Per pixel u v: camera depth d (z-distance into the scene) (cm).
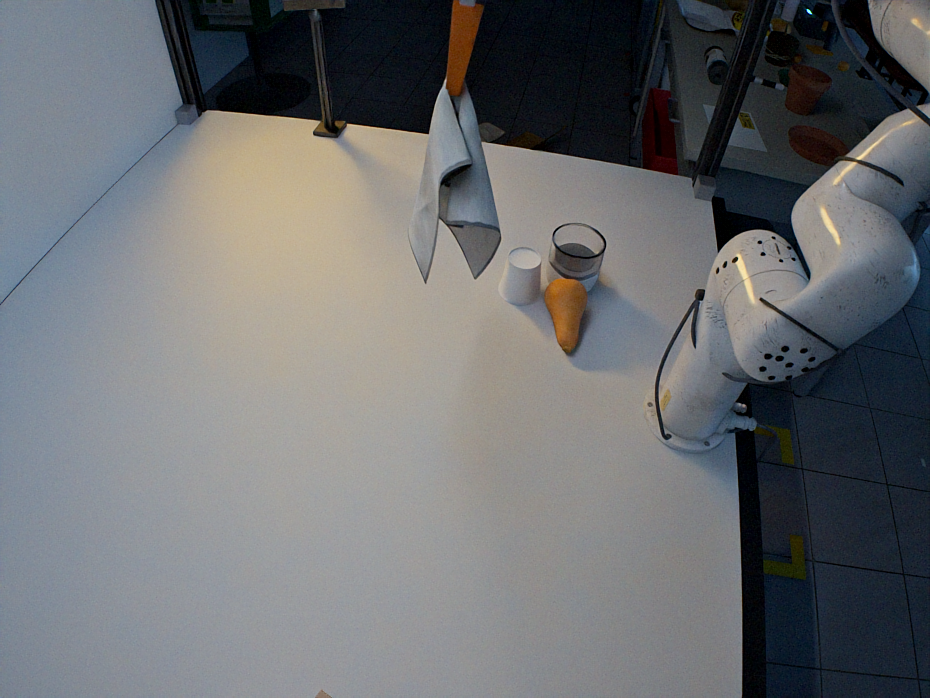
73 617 60.4
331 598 64.3
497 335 90.9
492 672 59.6
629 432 80.0
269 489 72.8
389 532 69.8
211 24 267.0
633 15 414.2
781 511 158.1
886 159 46.1
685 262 103.7
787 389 186.8
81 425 77.5
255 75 322.6
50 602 61.2
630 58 356.8
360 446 77.4
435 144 49.0
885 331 206.3
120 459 74.4
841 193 49.4
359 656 60.3
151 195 113.2
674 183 120.3
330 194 113.7
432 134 49.8
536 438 79.1
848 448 172.0
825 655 131.3
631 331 92.3
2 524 66.9
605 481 75.0
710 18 187.6
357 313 93.0
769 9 89.3
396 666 59.8
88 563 64.8
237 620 62.0
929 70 39.2
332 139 127.3
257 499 71.9
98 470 73.1
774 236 59.6
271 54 347.0
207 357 86.3
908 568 145.6
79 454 74.5
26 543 65.7
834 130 140.5
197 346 87.7
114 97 109.4
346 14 394.5
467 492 73.6
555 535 70.1
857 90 160.5
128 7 105.5
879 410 181.9
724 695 57.8
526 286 92.8
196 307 93.0
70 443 75.5
